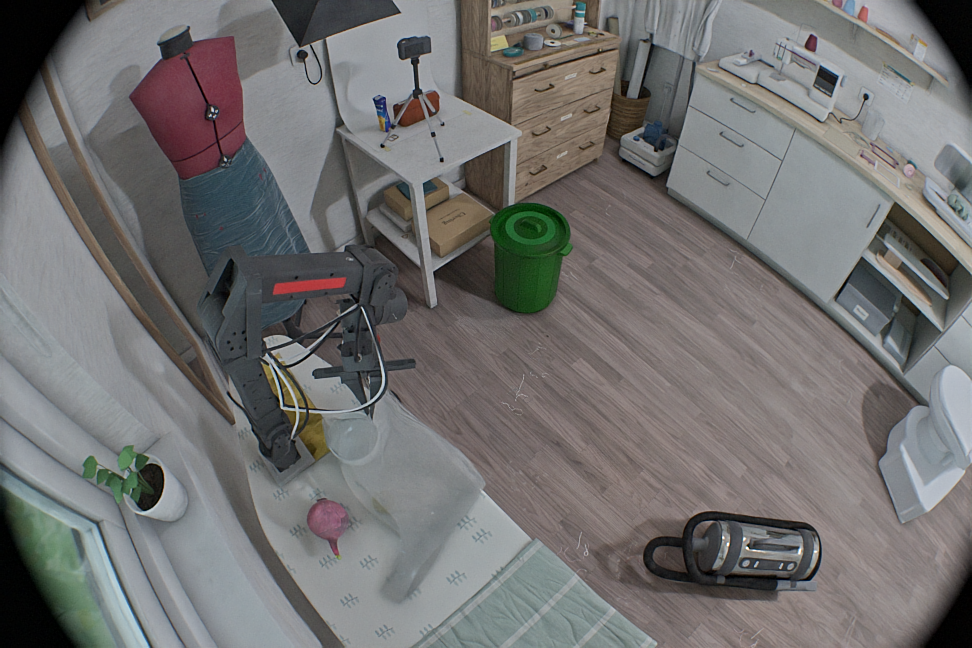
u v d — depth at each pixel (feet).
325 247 7.399
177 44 2.777
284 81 4.976
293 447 2.668
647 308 7.256
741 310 7.285
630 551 5.160
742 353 6.799
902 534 4.835
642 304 7.299
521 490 5.627
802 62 5.492
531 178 8.124
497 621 2.253
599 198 8.746
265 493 2.619
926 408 5.459
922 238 6.106
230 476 3.246
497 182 7.986
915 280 5.642
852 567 4.697
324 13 3.346
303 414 2.948
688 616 4.626
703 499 5.508
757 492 5.516
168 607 1.500
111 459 1.837
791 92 5.868
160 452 2.117
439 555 2.474
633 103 9.123
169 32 2.672
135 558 1.584
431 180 7.259
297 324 6.666
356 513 2.594
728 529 4.489
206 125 3.348
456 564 2.447
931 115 4.724
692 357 6.750
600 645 2.159
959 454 4.049
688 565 4.400
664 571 4.528
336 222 7.235
